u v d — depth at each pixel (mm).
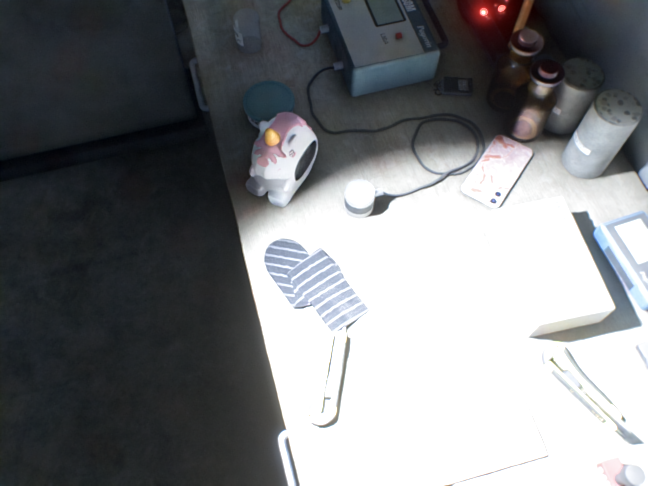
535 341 946
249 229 1045
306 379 921
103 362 1822
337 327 950
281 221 1051
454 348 939
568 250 949
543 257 944
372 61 1111
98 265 1968
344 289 986
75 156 2103
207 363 1815
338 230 1041
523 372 924
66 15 1667
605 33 1090
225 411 1751
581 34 1158
